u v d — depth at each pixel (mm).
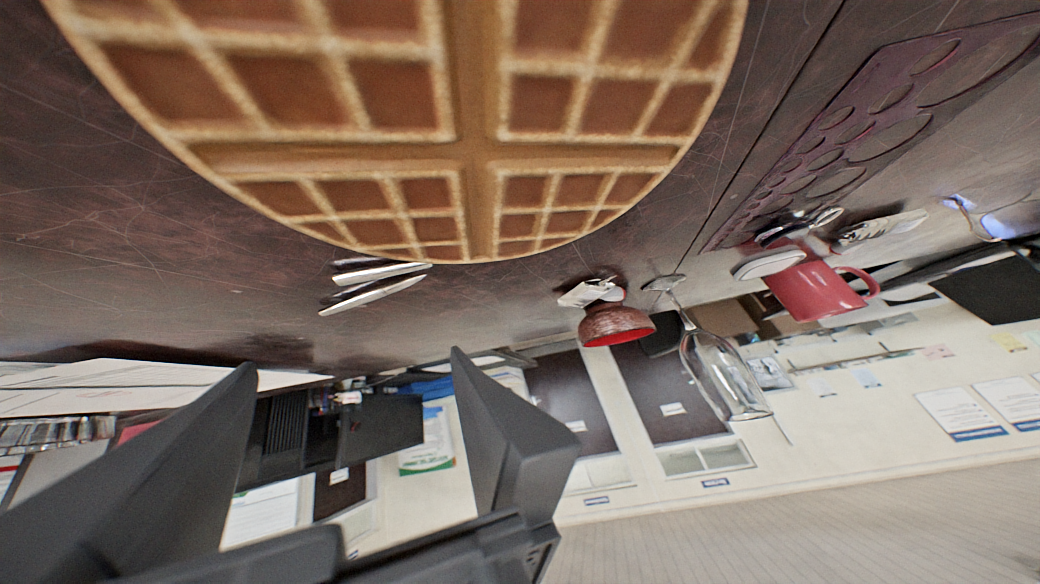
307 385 619
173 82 70
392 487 4111
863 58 132
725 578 2174
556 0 69
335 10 64
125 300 204
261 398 710
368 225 132
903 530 2321
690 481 3487
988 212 365
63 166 113
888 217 298
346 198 115
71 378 301
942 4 116
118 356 294
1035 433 3094
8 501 705
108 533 56
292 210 115
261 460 663
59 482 61
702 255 325
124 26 59
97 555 55
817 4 107
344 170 101
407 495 4028
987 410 3247
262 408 704
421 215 130
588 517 3527
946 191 283
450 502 3887
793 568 2143
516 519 71
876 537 2300
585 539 3141
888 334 3747
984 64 147
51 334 230
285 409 760
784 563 2211
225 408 92
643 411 4047
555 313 441
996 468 2970
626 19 75
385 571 54
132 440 72
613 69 85
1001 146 224
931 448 3201
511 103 90
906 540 2205
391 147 99
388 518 3949
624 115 102
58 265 161
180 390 416
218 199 140
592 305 436
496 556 64
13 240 140
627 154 122
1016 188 308
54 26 78
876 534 2335
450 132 95
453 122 92
